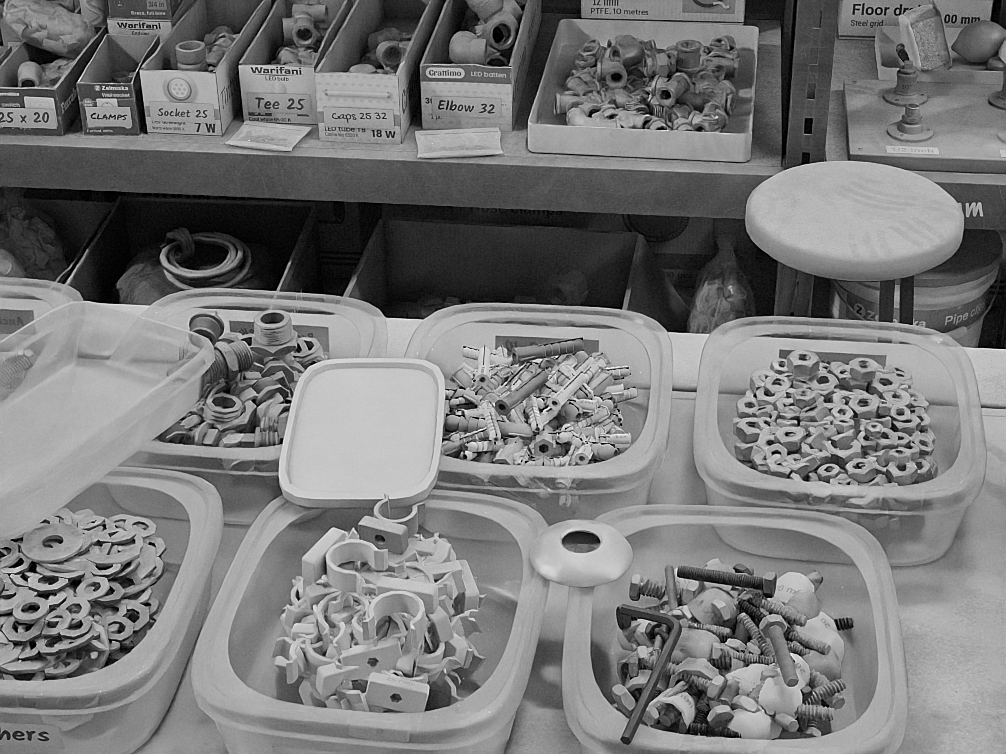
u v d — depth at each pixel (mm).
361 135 2564
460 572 1035
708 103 2574
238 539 1172
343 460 1123
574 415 1184
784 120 3004
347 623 998
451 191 2538
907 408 1189
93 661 1006
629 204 2514
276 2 2791
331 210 3028
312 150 2551
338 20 2741
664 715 963
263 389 1214
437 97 2577
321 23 2852
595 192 2510
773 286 3052
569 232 2891
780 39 2871
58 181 2608
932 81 2693
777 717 956
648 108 2605
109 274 2878
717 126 2546
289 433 1143
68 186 2611
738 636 996
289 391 1232
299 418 1163
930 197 2325
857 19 2847
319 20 2768
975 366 1323
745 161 2496
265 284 2779
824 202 2314
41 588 1031
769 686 963
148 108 2584
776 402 1199
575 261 2918
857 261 2209
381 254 2932
